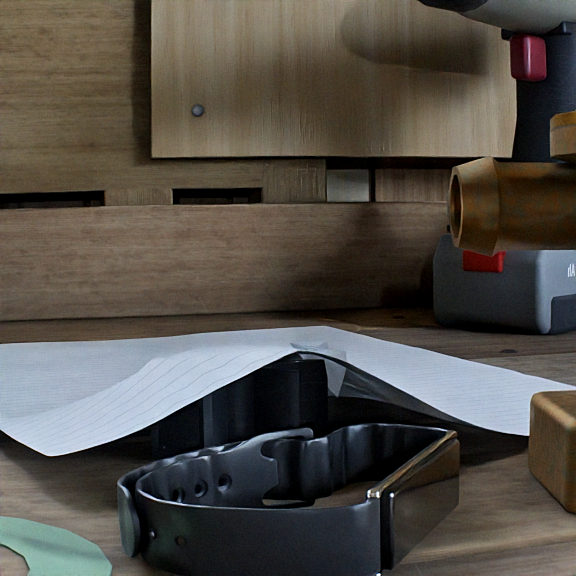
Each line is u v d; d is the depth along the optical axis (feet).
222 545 0.613
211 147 2.208
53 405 1.174
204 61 2.190
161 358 0.939
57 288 2.134
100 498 0.814
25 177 2.172
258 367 0.868
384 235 2.277
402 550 0.642
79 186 2.199
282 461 0.775
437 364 1.440
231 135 2.215
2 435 1.042
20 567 0.646
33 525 0.732
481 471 0.879
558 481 0.758
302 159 2.299
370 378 0.942
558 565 0.634
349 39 2.254
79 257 2.140
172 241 2.179
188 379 0.884
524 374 1.375
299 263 2.241
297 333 1.827
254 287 2.224
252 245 2.216
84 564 0.650
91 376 1.375
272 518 0.606
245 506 0.760
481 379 1.307
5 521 0.740
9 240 2.105
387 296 2.289
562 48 1.900
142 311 2.177
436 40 2.297
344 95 2.261
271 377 0.909
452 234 0.838
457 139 2.325
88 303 2.151
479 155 2.340
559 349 1.601
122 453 0.968
